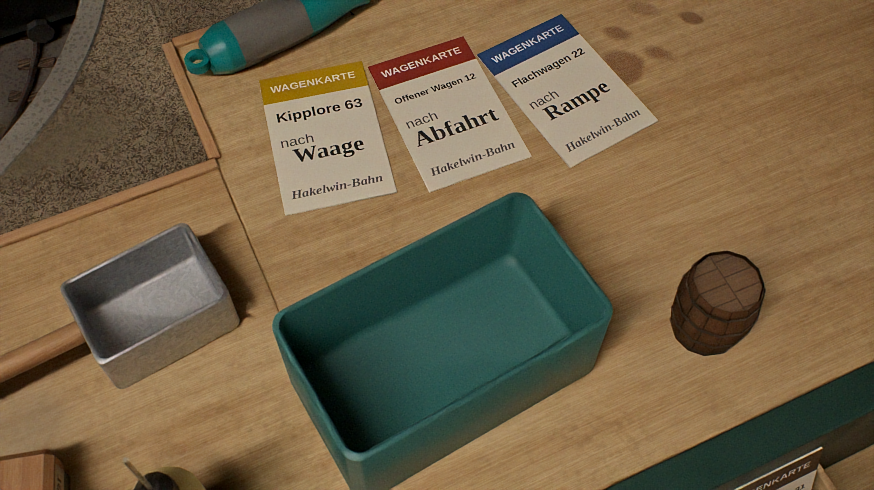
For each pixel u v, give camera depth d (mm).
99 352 406
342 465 372
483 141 487
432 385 419
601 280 449
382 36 523
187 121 495
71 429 413
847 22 527
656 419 415
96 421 415
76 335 405
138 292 443
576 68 510
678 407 418
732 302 396
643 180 476
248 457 407
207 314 412
